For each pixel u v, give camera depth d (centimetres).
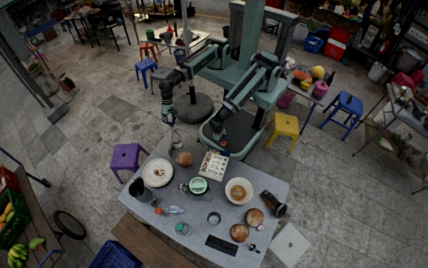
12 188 90.0
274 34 346.5
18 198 89.0
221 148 141.7
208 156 108.1
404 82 180.3
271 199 85.5
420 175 113.0
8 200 85.3
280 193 93.1
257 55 83.8
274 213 86.7
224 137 102.6
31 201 95.2
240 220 85.4
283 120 153.9
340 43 277.5
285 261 87.8
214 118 90.3
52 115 191.4
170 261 90.3
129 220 104.6
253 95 93.9
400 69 197.1
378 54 249.7
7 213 78.5
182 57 251.6
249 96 88.2
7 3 248.1
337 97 170.2
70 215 120.6
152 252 93.2
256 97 93.4
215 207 89.9
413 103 105.7
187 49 137.4
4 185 87.7
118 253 113.5
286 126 149.7
